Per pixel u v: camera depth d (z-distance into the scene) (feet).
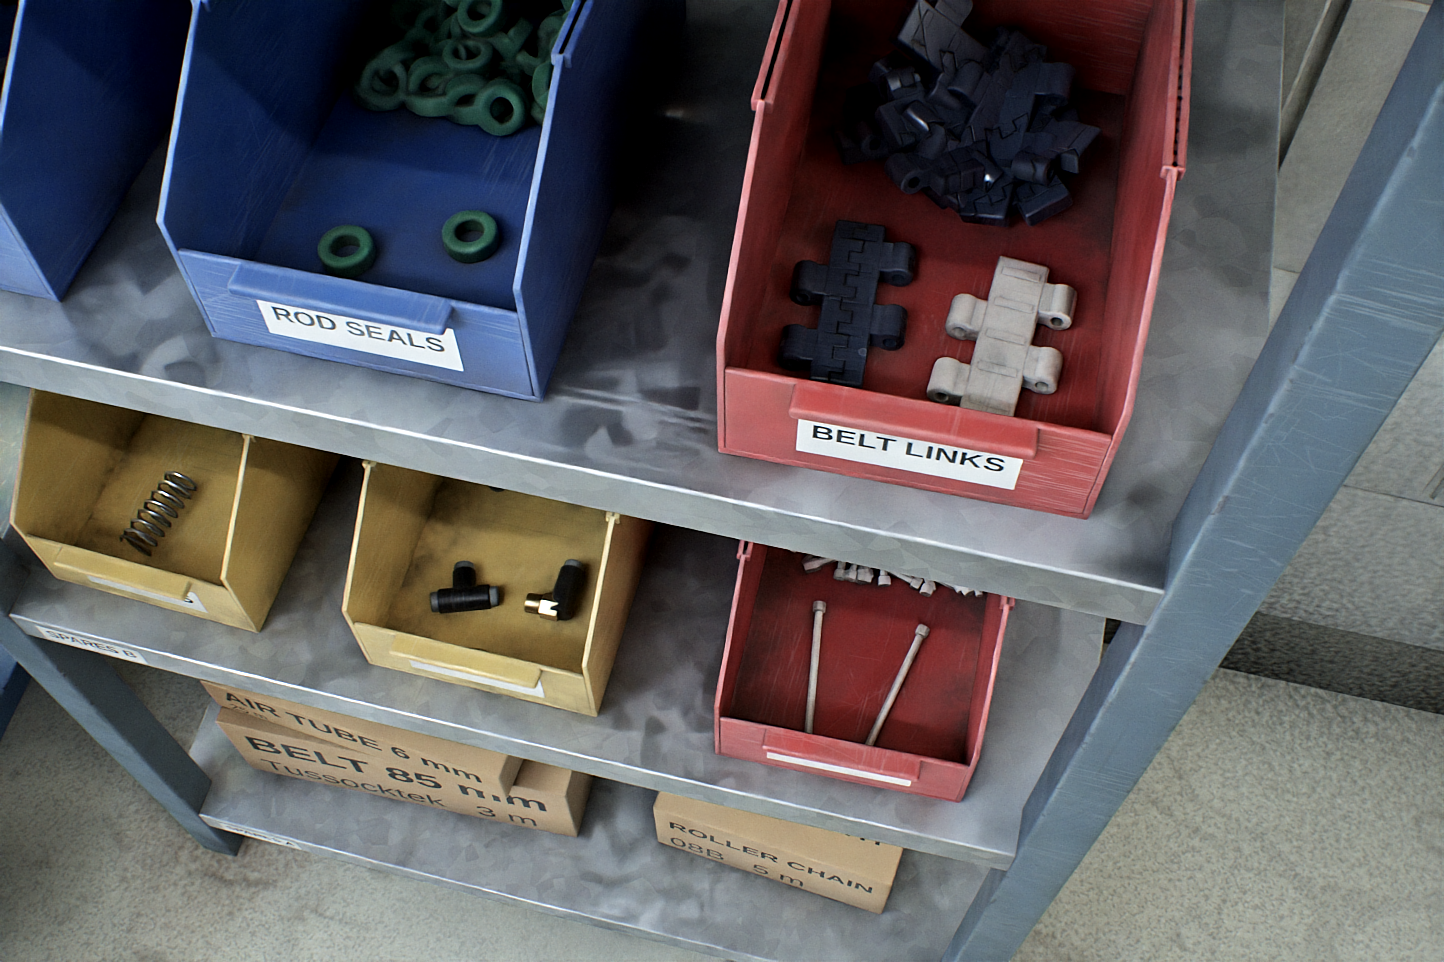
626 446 1.960
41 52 1.911
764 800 2.879
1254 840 4.555
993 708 2.964
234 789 4.262
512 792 3.942
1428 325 1.314
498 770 3.737
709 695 2.985
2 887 4.512
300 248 2.119
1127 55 2.187
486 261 2.102
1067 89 2.084
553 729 2.952
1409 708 4.767
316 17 2.133
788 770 2.904
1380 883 4.477
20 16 1.854
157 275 2.115
